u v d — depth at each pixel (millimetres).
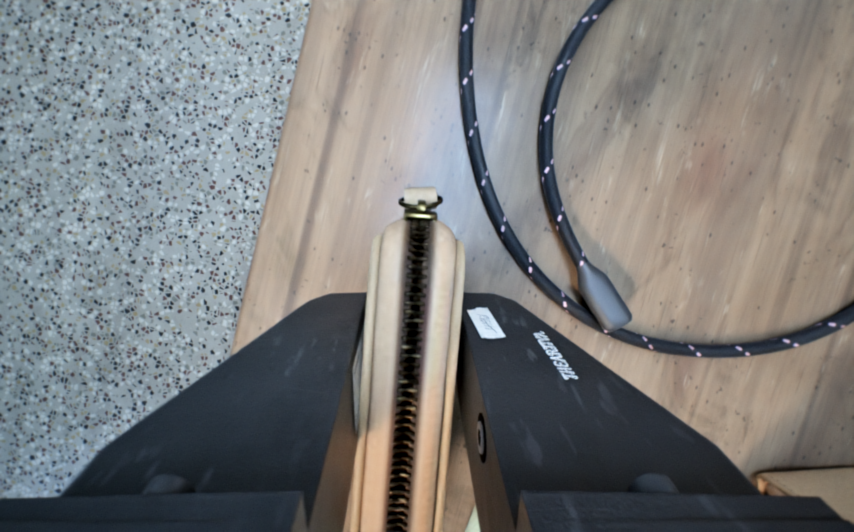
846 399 191
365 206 185
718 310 188
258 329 189
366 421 99
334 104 182
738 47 180
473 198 185
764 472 194
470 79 175
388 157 184
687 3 179
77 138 1066
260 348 90
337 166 184
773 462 194
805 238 186
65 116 1061
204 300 1096
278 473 59
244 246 1086
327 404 73
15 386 1114
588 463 61
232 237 1084
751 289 188
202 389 77
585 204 185
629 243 186
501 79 181
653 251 186
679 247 186
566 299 182
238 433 66
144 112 1061
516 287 188
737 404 192
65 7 1042
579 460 61
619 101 182
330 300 112
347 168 184
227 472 59
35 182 1074
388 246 95
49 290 1095
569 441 65
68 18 1044
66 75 1054
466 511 196
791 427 192
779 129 182
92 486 57
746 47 180
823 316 189
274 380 79
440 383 96
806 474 186
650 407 73
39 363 1110
